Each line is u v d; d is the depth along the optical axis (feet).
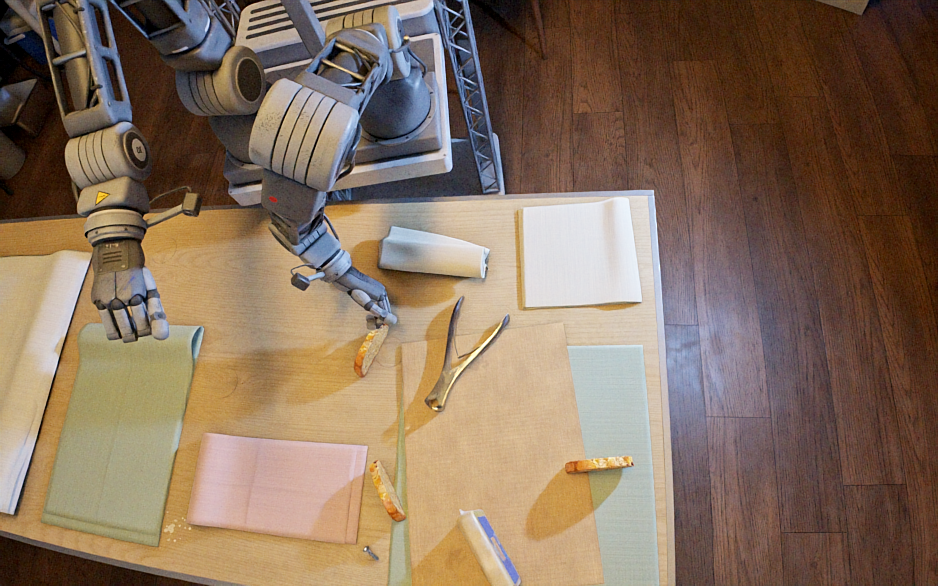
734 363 5.208
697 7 7.001
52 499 3.227
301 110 1.770
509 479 2.815
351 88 2.170
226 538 2.967
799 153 5.926
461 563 2.699
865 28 6.425
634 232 3.233
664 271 5.693
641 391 2.875
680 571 4.611
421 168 3.318
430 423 3.001
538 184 6.374
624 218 3.234
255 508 2.986
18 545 5.796
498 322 3.171
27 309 3.827
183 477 3.151
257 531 2.935
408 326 3.264
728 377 5.169
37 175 8.166
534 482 2.787
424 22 3.596
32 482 3.319
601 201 3.352
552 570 2.613
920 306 5.046
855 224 5.495
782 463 4.784
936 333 4.916
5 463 3.242
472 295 3.266
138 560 3.000
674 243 5.791
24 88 8.670
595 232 3.263
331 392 3.191
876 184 5.616
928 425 4.627
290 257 3.608
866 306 5.158
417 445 2.968
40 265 3.981
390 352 3.220
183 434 3.258
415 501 2.856
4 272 4.051
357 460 2.998
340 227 3.628
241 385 3.314
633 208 3.294
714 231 5.761
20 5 7.849
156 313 1.823
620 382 2.914
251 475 3.067
